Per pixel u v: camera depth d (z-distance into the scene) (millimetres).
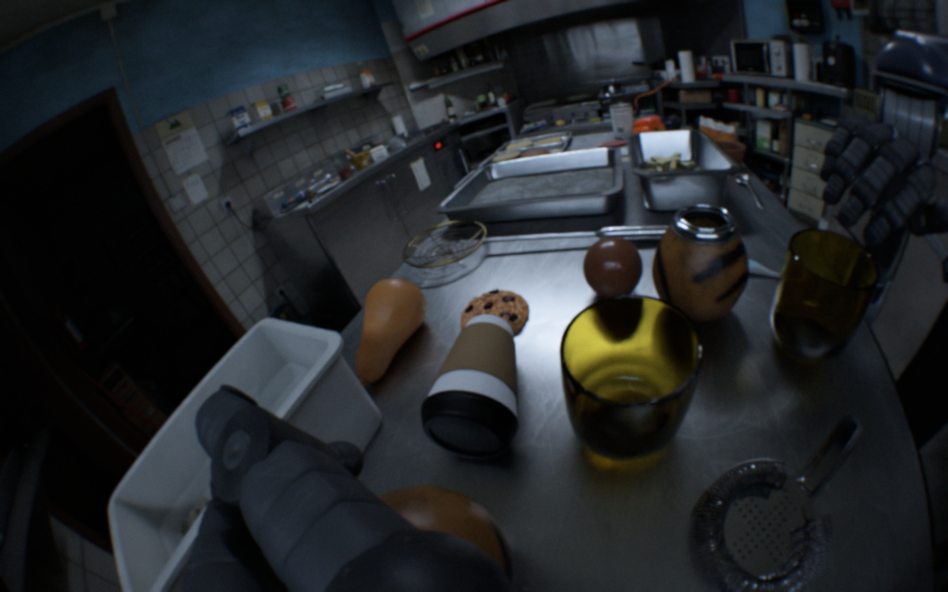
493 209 503
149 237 2729
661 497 140
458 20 2137
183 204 1303
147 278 2633
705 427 162
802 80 1023
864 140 78
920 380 174
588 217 445
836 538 60
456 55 2921
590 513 149
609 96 2511
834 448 98
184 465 179
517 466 191
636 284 266
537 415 220
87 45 523
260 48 1563
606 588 109
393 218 2027
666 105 2116
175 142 1198
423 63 2896
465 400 176
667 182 362
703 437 158
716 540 95
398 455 222
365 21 2390
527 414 224
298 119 1962
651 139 524
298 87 1914
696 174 326
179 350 2842
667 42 2235
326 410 198
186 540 89
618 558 121
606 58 2640
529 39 2814
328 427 198
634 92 2395
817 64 924
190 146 1288
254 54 1535
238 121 1434
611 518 142
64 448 561
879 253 188
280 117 1598
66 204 1696
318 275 1782
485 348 217
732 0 1323
